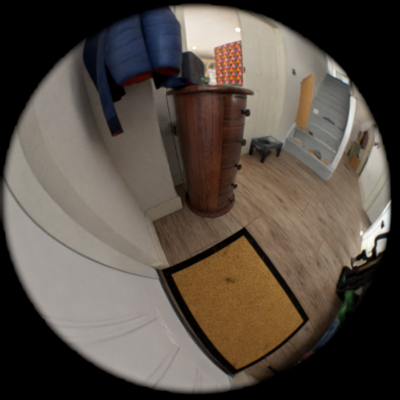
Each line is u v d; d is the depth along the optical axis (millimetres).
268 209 823
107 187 305
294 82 654
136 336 118
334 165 850
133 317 178
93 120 260
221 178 590
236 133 429
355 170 1269
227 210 822
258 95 819
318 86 693
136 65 127
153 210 762
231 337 301
